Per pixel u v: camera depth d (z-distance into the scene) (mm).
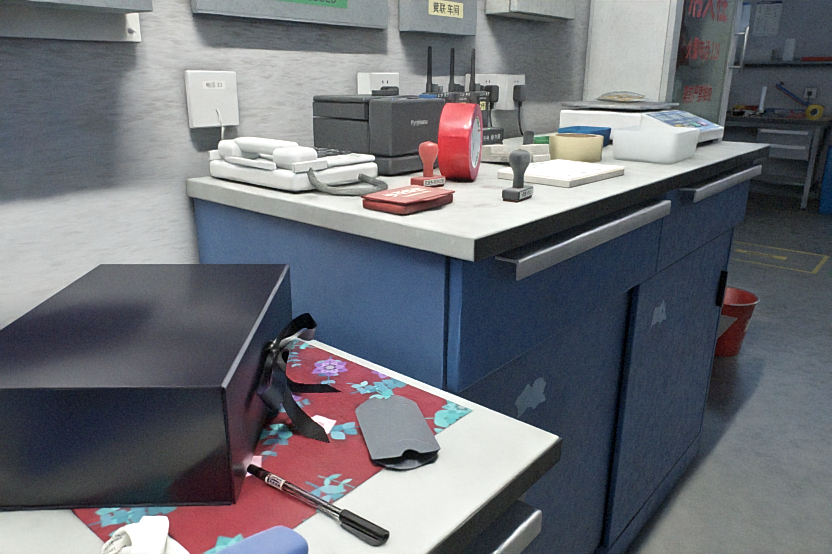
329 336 877
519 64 1688
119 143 924
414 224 721
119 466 497
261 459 572
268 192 901
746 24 5982
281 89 1122
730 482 1785
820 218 5151
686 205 1283
